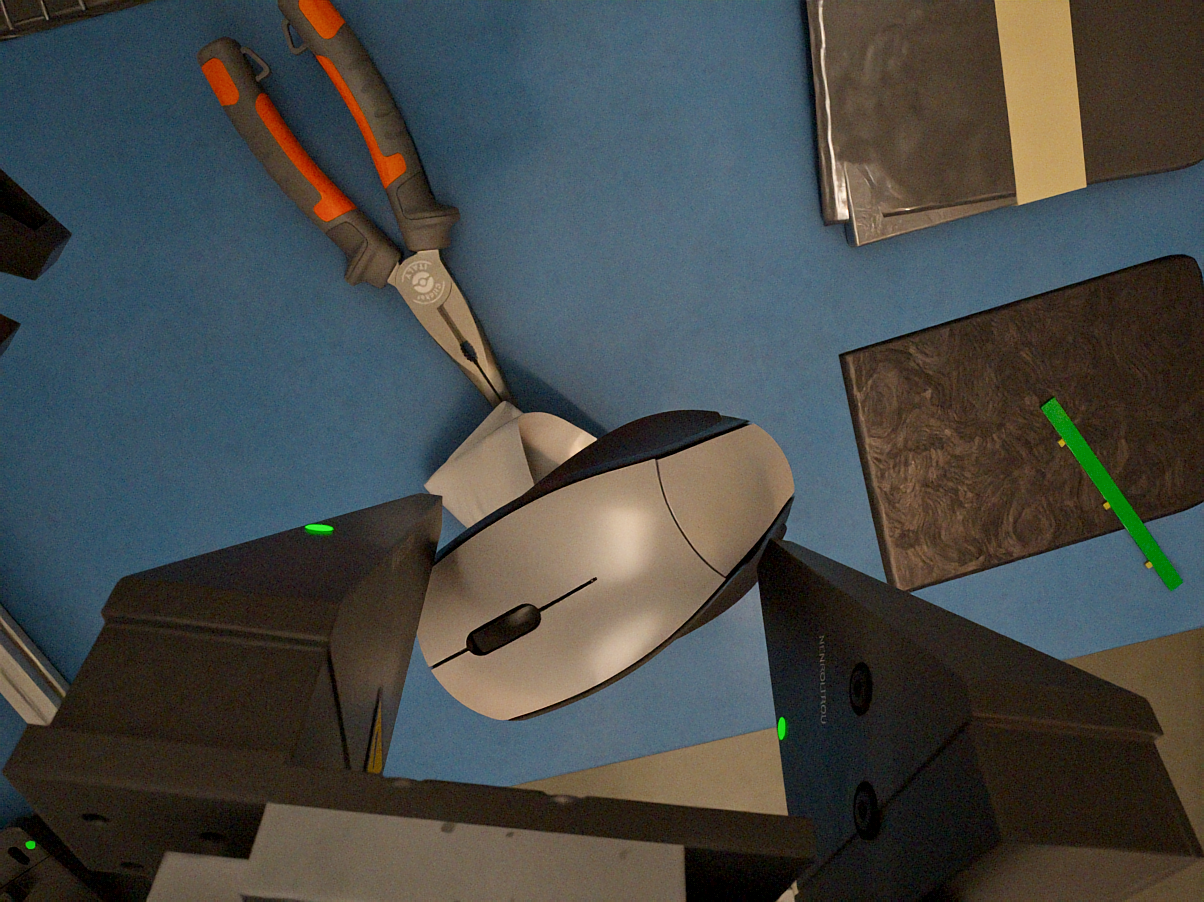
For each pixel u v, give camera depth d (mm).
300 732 84
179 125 376
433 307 392
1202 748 1556
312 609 92
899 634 117
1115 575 469
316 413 419
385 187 370
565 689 173
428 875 73
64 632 448
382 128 359
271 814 75
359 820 76
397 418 422
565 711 477
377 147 362
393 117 360
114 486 425
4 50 363
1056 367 430
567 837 77
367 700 120
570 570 164
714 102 385
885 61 372
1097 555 465
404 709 472
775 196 399
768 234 404
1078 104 381
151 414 415
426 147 385
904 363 426
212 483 427
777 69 382
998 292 418
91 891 456
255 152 361
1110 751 97
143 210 386
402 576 138
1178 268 418
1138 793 93
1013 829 88
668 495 167
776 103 386
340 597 96
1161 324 426
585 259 403
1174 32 373
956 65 374
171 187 384
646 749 487
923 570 462
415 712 473
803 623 157
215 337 405
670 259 405
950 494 449
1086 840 88
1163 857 89
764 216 401
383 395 418
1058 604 473
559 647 167
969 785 95
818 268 410
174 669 87
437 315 393
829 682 140
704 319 415
